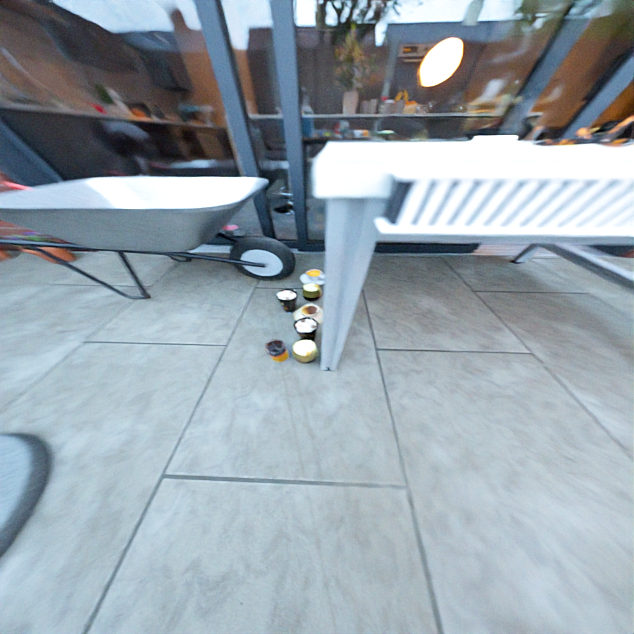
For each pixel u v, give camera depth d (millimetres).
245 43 2297
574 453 494
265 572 362
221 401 597
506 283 1073
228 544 387
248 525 406
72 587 350
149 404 592
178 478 463
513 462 482
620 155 158
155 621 325
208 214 541
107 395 614
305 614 329
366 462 482
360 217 173
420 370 674
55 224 579
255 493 442
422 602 337
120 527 404
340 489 447
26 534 398
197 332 812
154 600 340
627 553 375
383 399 599
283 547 384
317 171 128
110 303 960
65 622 325
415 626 321
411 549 381
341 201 153
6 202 632
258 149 2088
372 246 190
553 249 1027
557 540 388
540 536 392
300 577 357
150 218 540
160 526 405
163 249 718
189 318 876
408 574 359
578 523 405
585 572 359
